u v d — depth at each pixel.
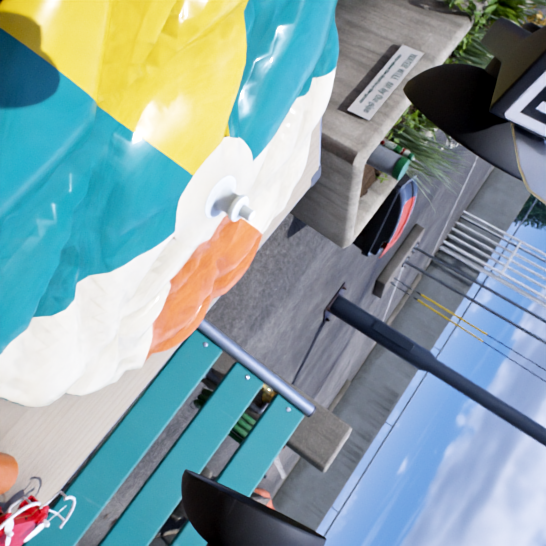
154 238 0.326
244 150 0.362
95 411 0.450
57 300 0.300
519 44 0.095
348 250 4.442
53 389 0.337
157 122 0.287
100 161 0.277
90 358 0.367
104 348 0.383
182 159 0.305
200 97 0.302
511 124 0.099
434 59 1.530
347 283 5.229
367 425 12.036
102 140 0.271
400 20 1.615
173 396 0.837
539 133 0.095
